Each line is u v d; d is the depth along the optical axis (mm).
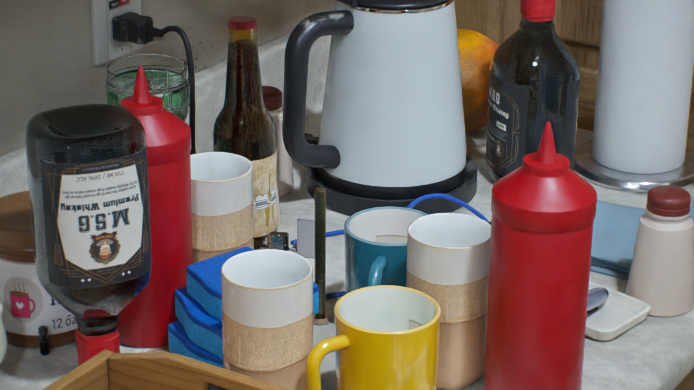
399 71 1589
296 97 1579
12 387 1313
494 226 1226
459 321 1280
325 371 1341
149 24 1586
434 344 1229
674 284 1425
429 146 1620
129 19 1585
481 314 1289
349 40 1600
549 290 1216
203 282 1316
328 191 1644
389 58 1586
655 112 1686
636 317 1407
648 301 1433
